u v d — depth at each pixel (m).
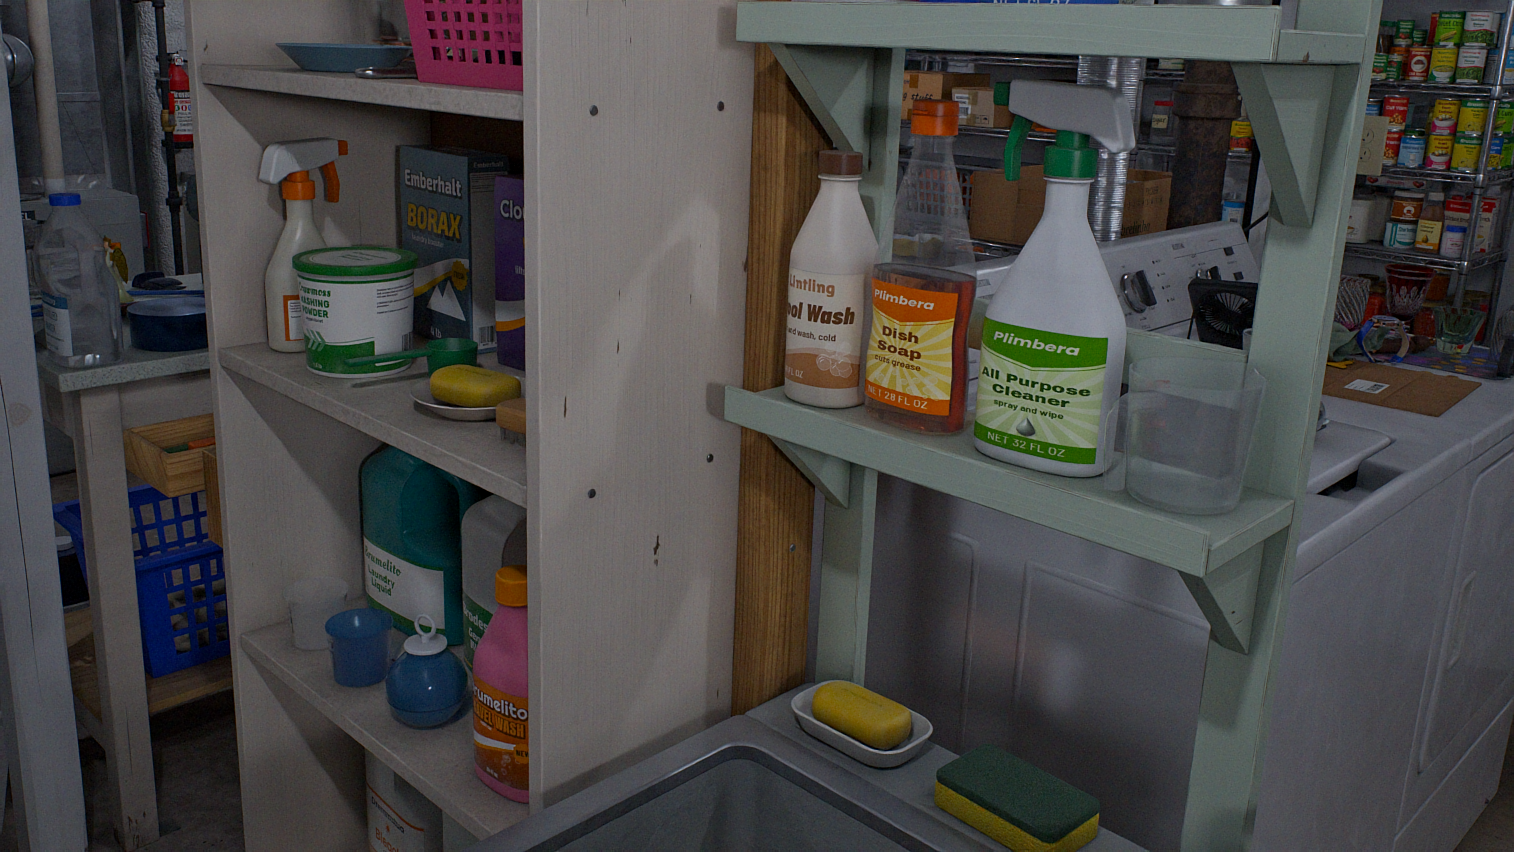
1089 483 0.853
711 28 0.992
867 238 0.985
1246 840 0.906
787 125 1.020
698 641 1.128
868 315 0.996
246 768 1.490
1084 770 1.588
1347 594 1.544
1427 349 2.345
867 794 1.009
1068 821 0.932
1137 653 1.509
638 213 0.977
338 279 1.232
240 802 2.393
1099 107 0.815
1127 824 1.556
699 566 1.109
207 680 2.364
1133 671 1.517
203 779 2.461
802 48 0.960
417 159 1.386
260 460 1.423
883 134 1.031
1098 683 1.554
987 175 3.088
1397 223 4.243
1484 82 4.020
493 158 1.331
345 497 1.510
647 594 1.069
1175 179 2.904
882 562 1.775
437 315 1.403
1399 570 1.685
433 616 1.421
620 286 0.979
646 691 1.093
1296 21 0.789
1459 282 4.073
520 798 1.144
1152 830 1.532
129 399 2.089
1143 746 1.523
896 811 0.988
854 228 0.977
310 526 1.485
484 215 1.337
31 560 1.988
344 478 1.504
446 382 1.153
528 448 0.965
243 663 1.459
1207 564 0.752
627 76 0.942
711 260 1.043
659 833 1.031
